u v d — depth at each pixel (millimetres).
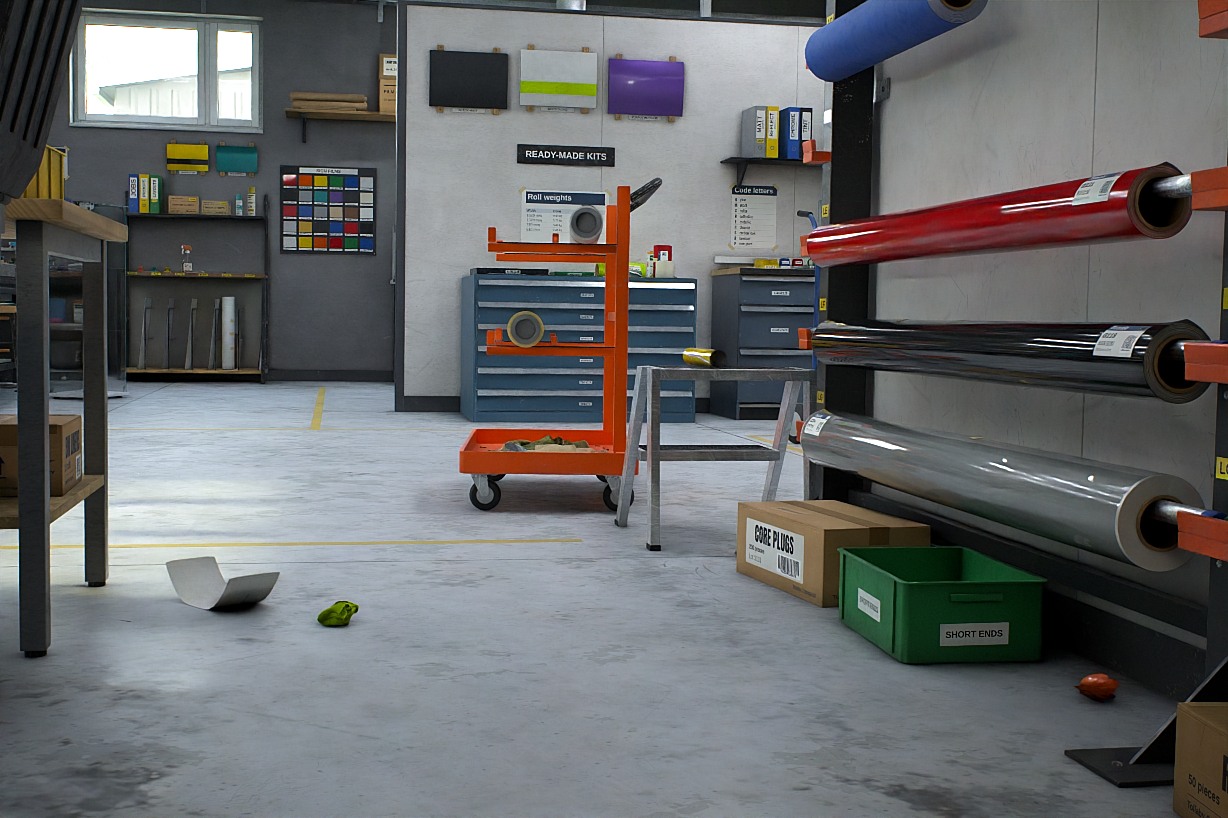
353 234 12912
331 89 12809
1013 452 2604
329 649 2676
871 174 3809
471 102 9057
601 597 3212
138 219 12586
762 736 2164
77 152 12461
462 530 4172
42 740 2086
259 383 12383
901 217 3094
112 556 3640
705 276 9427
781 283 8828
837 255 3483
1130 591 2447
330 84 12805
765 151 9144
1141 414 2527
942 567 3031
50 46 2159
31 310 2535
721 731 2187
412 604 3102
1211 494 2324
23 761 1988
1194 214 2373
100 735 2115
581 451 4930
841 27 3395
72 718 2200
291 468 5741
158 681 2426
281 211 12788
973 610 2640
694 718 2255
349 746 2081
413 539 3992
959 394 3265
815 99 9484
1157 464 2477
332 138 12838
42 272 2535
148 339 12635
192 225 12671
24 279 2530
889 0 3101
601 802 1859
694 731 2184
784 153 9230
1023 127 2966
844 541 3142
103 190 12519
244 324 12773
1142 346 2148
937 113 3391
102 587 3234
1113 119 2622
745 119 9311
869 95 3736
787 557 3295
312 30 12748
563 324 9259
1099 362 2259
